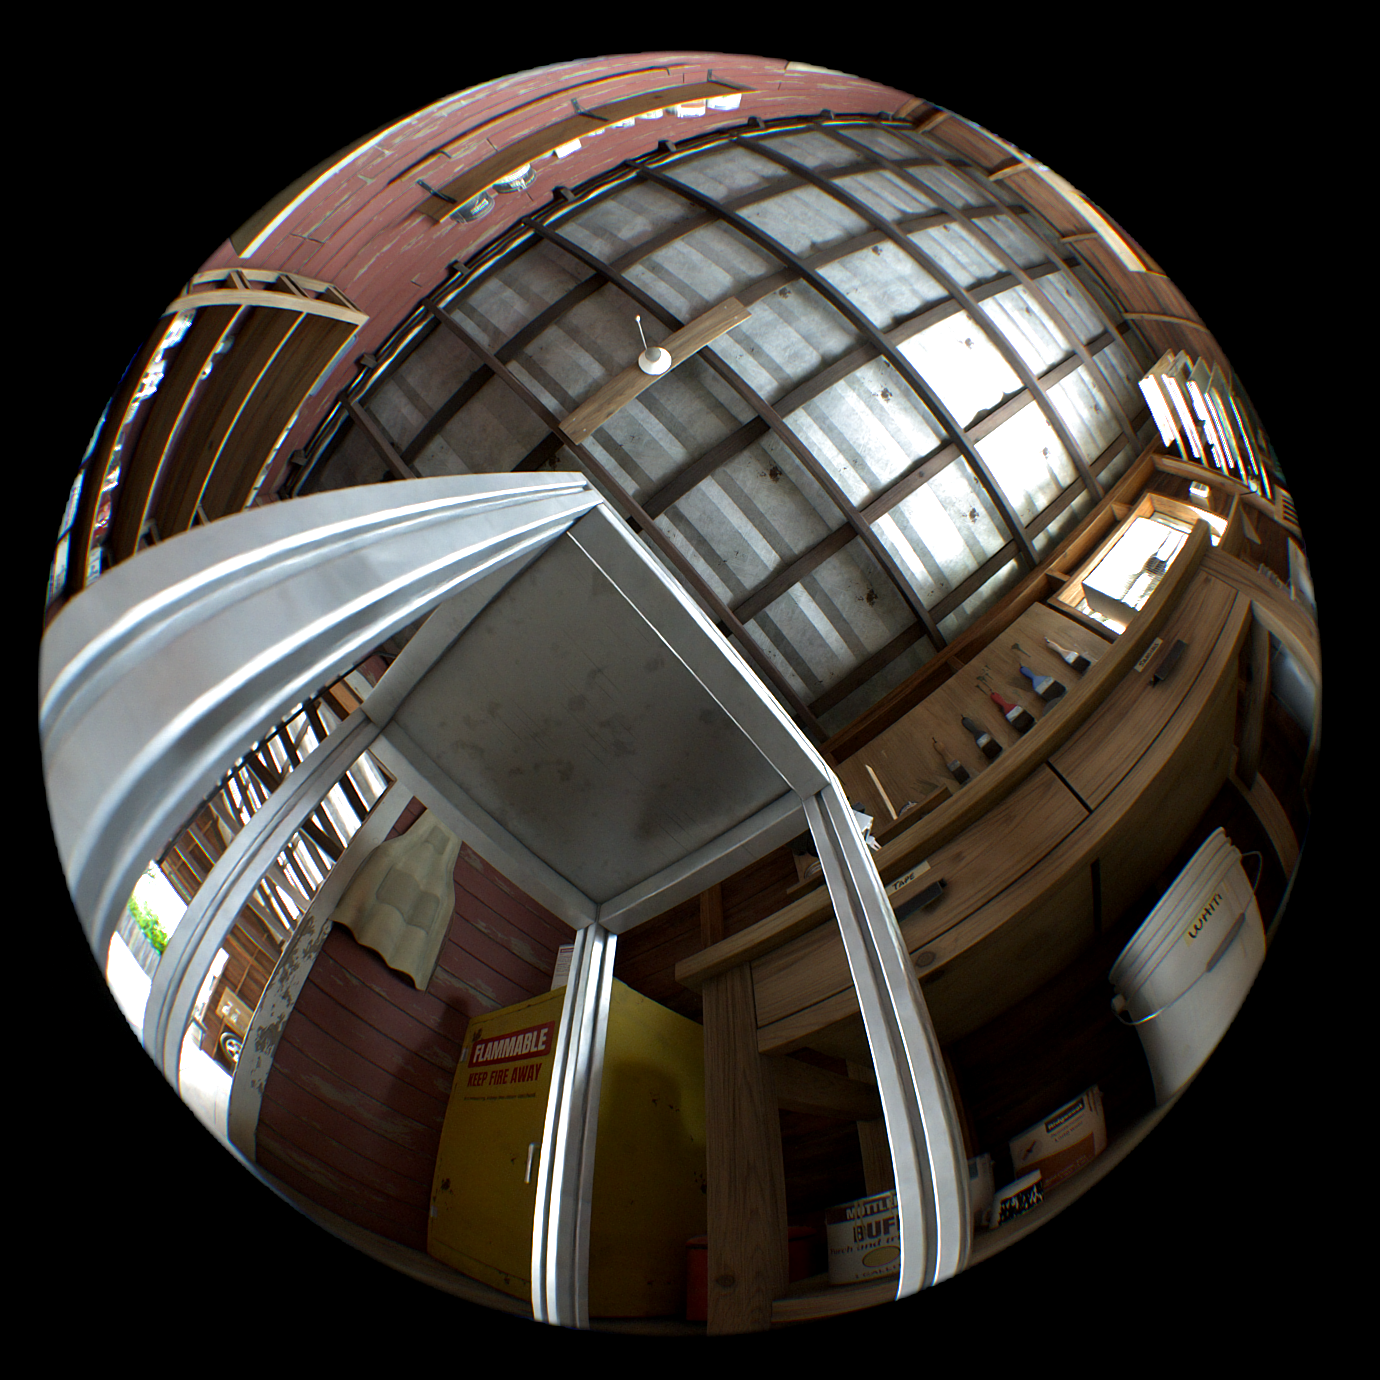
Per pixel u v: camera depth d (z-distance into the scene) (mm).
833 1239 216
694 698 535
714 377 1650
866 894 384
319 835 2855
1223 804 492
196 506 852
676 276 1491
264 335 640
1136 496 1360
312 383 1024
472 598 452
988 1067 646
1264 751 371
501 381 1693
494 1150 658
